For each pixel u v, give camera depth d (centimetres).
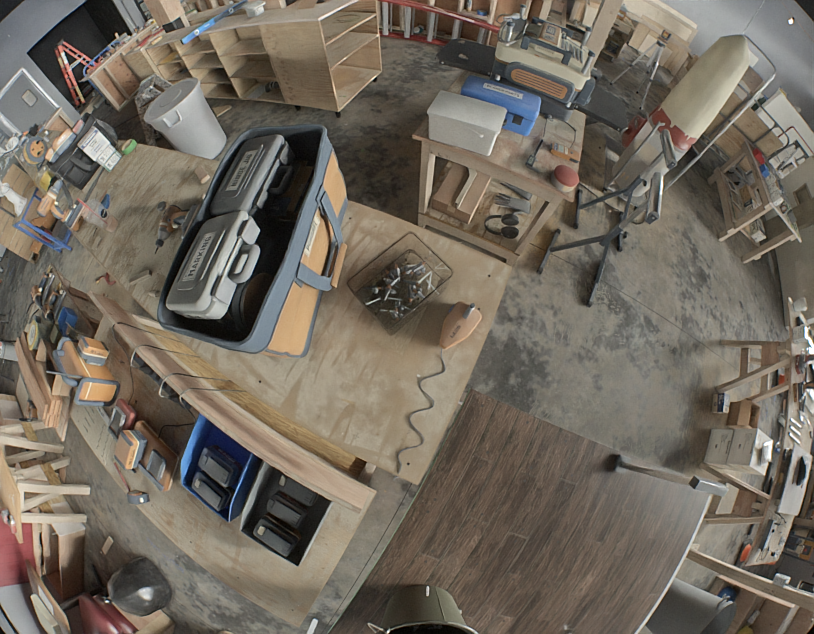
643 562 60.4
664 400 149.5
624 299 170.2
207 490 64.0
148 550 117.4
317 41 141.6
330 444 111.5
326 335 69.3
